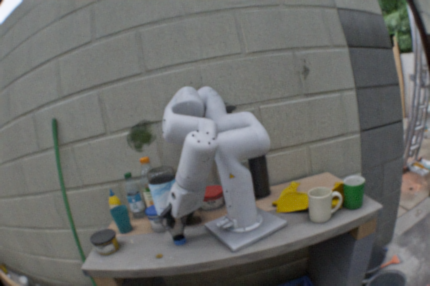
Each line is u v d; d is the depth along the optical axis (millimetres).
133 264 631
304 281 1091
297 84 1033
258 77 1013
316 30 993
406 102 5085
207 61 988
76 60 926
